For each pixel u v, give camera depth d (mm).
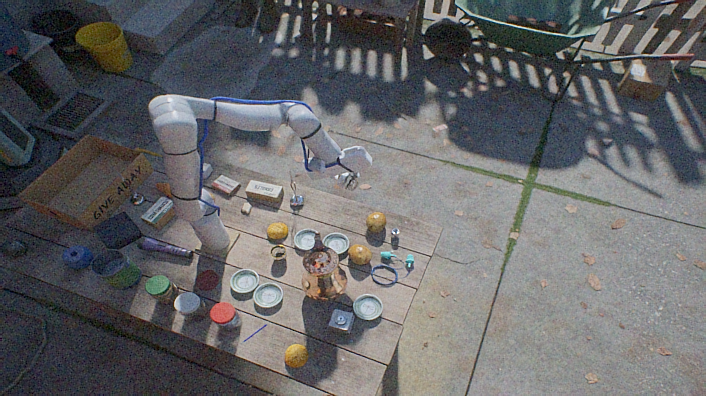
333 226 1710
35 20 3349
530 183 2773
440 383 2135
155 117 1017
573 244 2534
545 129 3017
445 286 2406
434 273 2449
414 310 2334
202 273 1579
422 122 3075
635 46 3363
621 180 2773
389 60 3436
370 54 3479
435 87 3263
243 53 3506
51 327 2321
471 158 2892
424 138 2994
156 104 1025
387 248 1646
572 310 2322
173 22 3483
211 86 3304
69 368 2206
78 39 3224
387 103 3182
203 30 3678
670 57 2568
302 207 1753
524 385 2125
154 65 3447
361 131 3040
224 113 1104
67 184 1828
